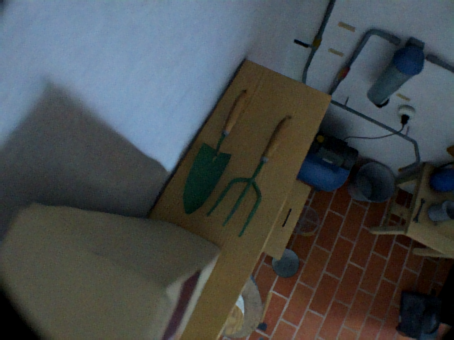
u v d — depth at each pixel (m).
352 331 1.634
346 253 1.824
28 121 0.176
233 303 0.444
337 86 1.272
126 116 0.295
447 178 1.293
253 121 0.569
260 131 0.561
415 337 1.397
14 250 0.137
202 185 0.517
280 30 0.872
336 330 1.640
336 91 1.370
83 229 0.160
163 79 0.333
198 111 0.506
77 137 0.235
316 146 1.481
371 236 1.864
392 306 1.683
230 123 0.540
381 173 1.838
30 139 0.184
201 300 0.446
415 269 1.770
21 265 0.133
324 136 1.519
